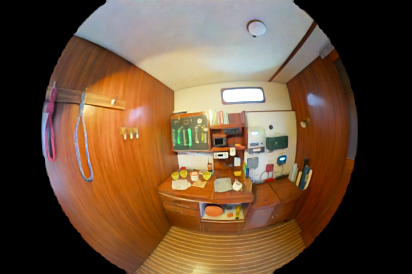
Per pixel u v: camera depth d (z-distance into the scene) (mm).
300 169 659
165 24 269
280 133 912
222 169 1193
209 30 360
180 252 360
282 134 904
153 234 467
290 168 790
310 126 534
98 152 314
